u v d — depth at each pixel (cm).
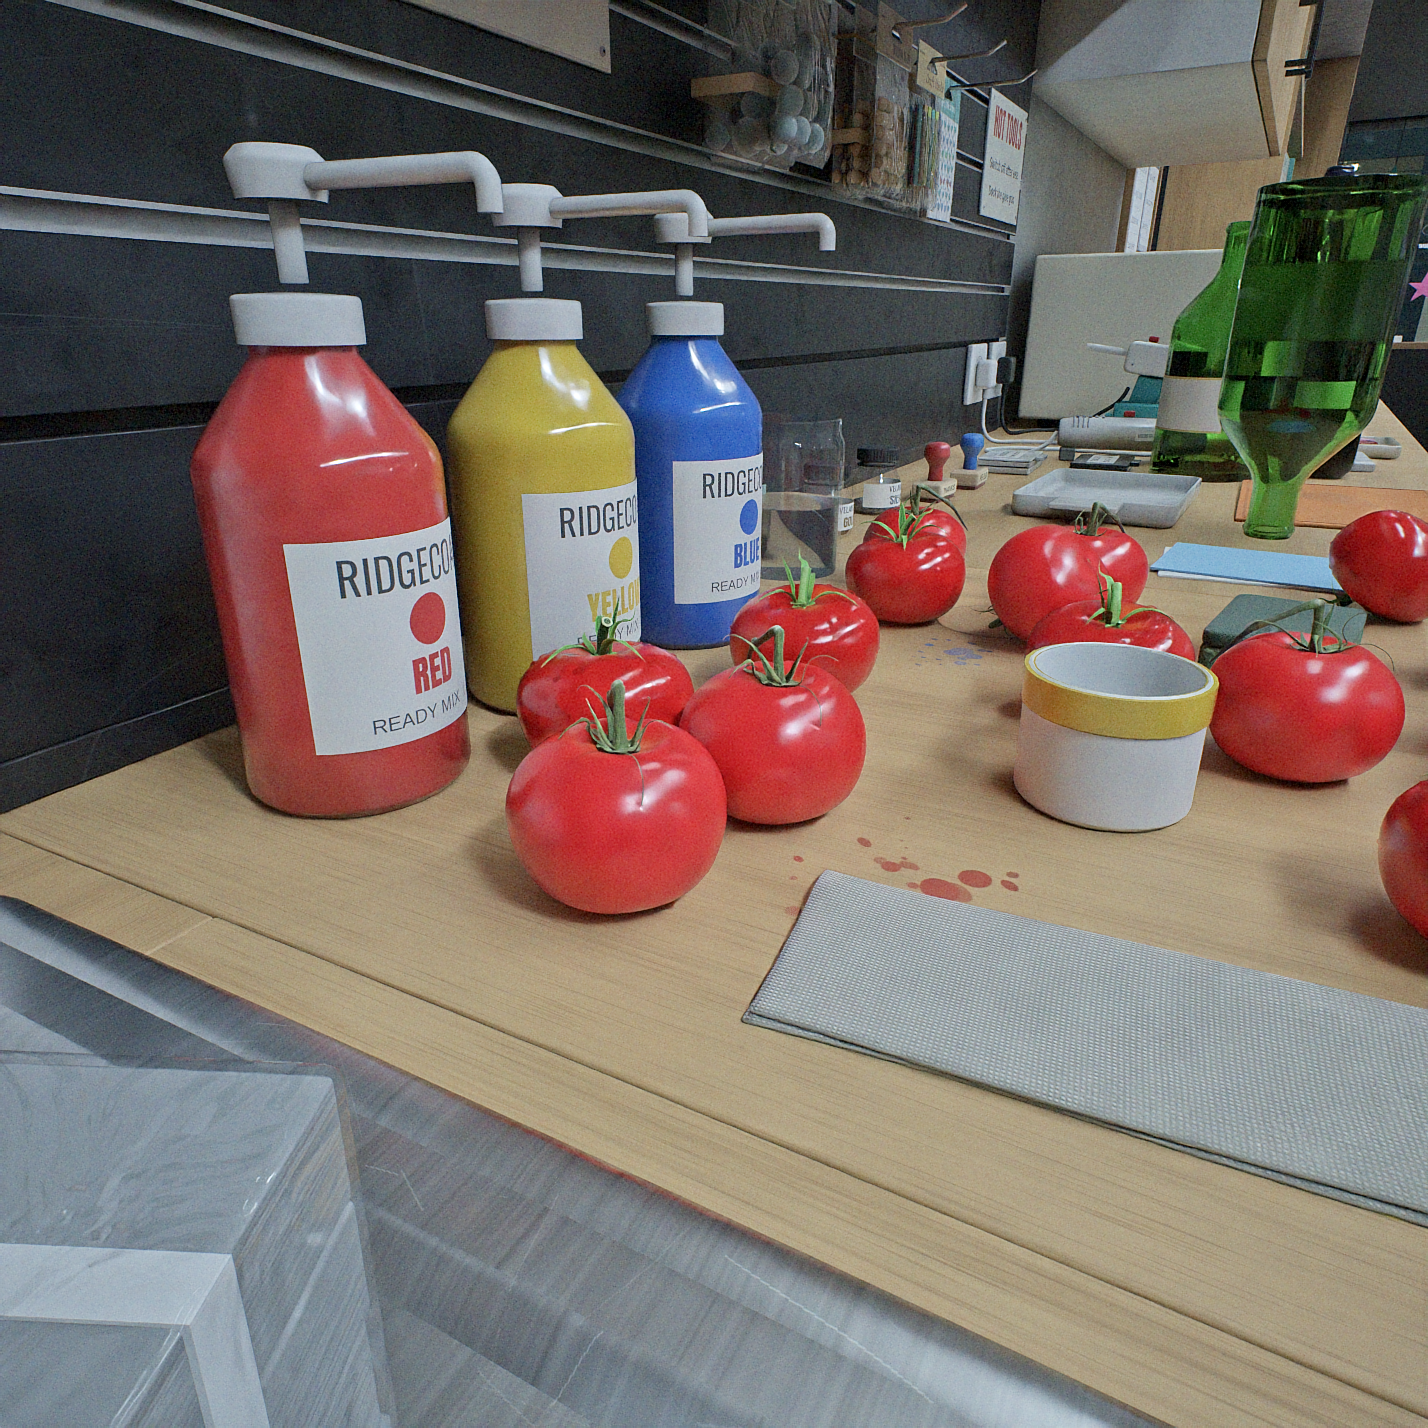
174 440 43.2
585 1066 26.4
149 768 43.6
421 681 38.6
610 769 30.7
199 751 45.3
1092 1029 27.4
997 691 52.5
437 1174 22.8
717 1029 27.7
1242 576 73.6
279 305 34.1
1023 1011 28.1
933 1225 21.8
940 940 31.2
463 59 53.6
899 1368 18.6
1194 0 139.7
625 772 30.7
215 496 34.8
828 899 33.0
